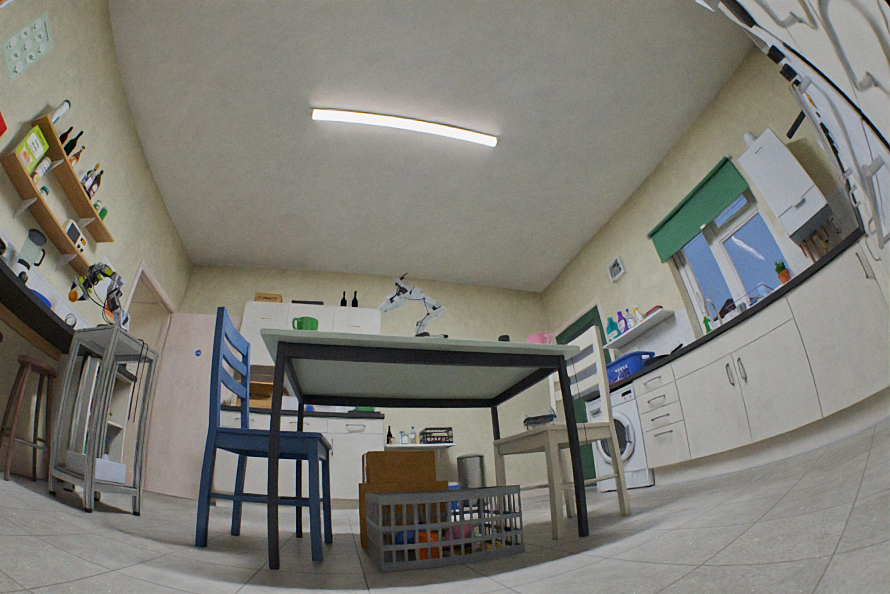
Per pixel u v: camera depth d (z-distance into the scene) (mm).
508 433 3849
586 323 3863
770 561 293
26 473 913
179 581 500
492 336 4355
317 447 1111
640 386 2331
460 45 1787
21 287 776
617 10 1372
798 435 1055
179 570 573
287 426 2755
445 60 1897
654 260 2817
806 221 1112
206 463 1003
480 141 2506
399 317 4139
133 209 2177
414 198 3168
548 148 2621
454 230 3627
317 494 1041
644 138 2391
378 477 1369
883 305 540
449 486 3052
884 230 293
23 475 878
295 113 2181
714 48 1375
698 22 1228
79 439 1288
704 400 1734
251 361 3138
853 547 137
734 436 1463
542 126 2412
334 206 3178
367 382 1523
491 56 1861
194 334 3253
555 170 2850
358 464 2778
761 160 1360
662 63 1673
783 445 1144
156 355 1474
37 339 1144
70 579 265
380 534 888
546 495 3471
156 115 1830
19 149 650
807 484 541
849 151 252
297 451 1103
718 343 1662
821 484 463
